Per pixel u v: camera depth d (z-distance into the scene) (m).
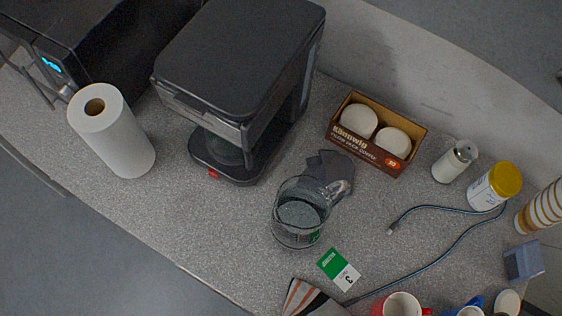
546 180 0.866
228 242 0.821
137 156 0.811
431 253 0.816
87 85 0.764
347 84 1.032
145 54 0.886
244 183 0.841
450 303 0.771
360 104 0.884
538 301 1.441
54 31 0.693
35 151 0.906
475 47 0.335
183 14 0.940
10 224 1.742
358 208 0.856
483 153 0.953
